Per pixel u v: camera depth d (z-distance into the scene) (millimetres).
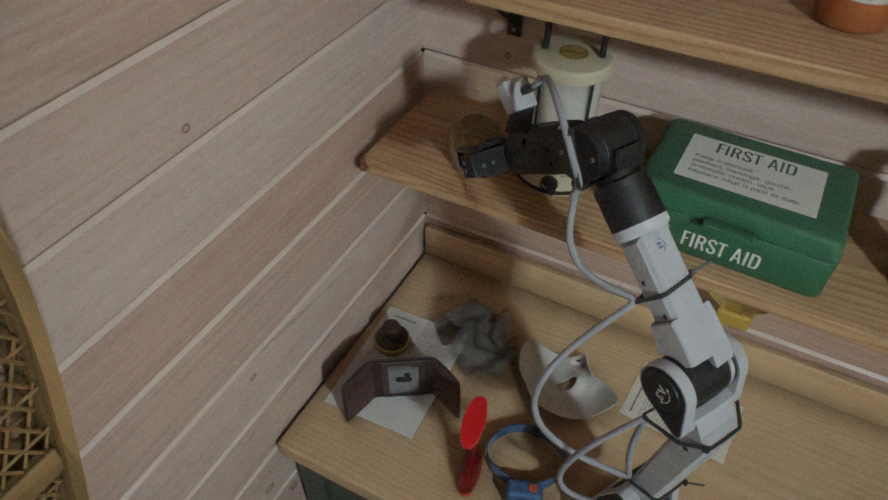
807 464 1093
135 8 599
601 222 918
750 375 1210
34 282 601
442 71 1133
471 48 1078
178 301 783
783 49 651
